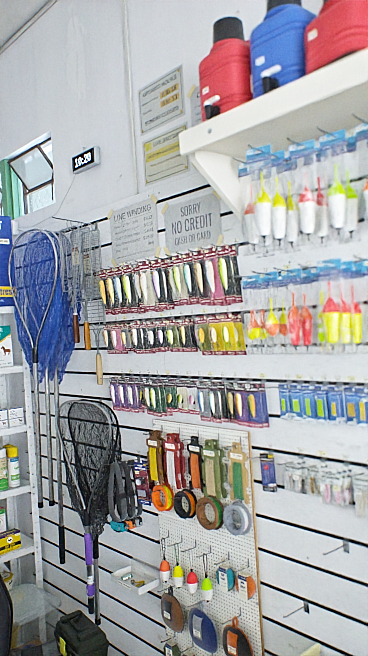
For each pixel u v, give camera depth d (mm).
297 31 1322
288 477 1649
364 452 1502
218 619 1930
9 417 2802
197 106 1930
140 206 2159
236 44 1471
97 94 2369
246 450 1793
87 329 2328
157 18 2062
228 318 1746
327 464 1570
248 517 1776
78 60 2462
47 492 2838
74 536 2660
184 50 1965
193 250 1954
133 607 2331
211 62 1518
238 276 1630
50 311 2425
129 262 2230
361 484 1474
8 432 2778
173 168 2037
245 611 1833
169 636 2098
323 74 1196
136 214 2180
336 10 1191
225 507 1877
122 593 2386
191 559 2018
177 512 1988
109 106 2311
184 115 1982
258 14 1717
